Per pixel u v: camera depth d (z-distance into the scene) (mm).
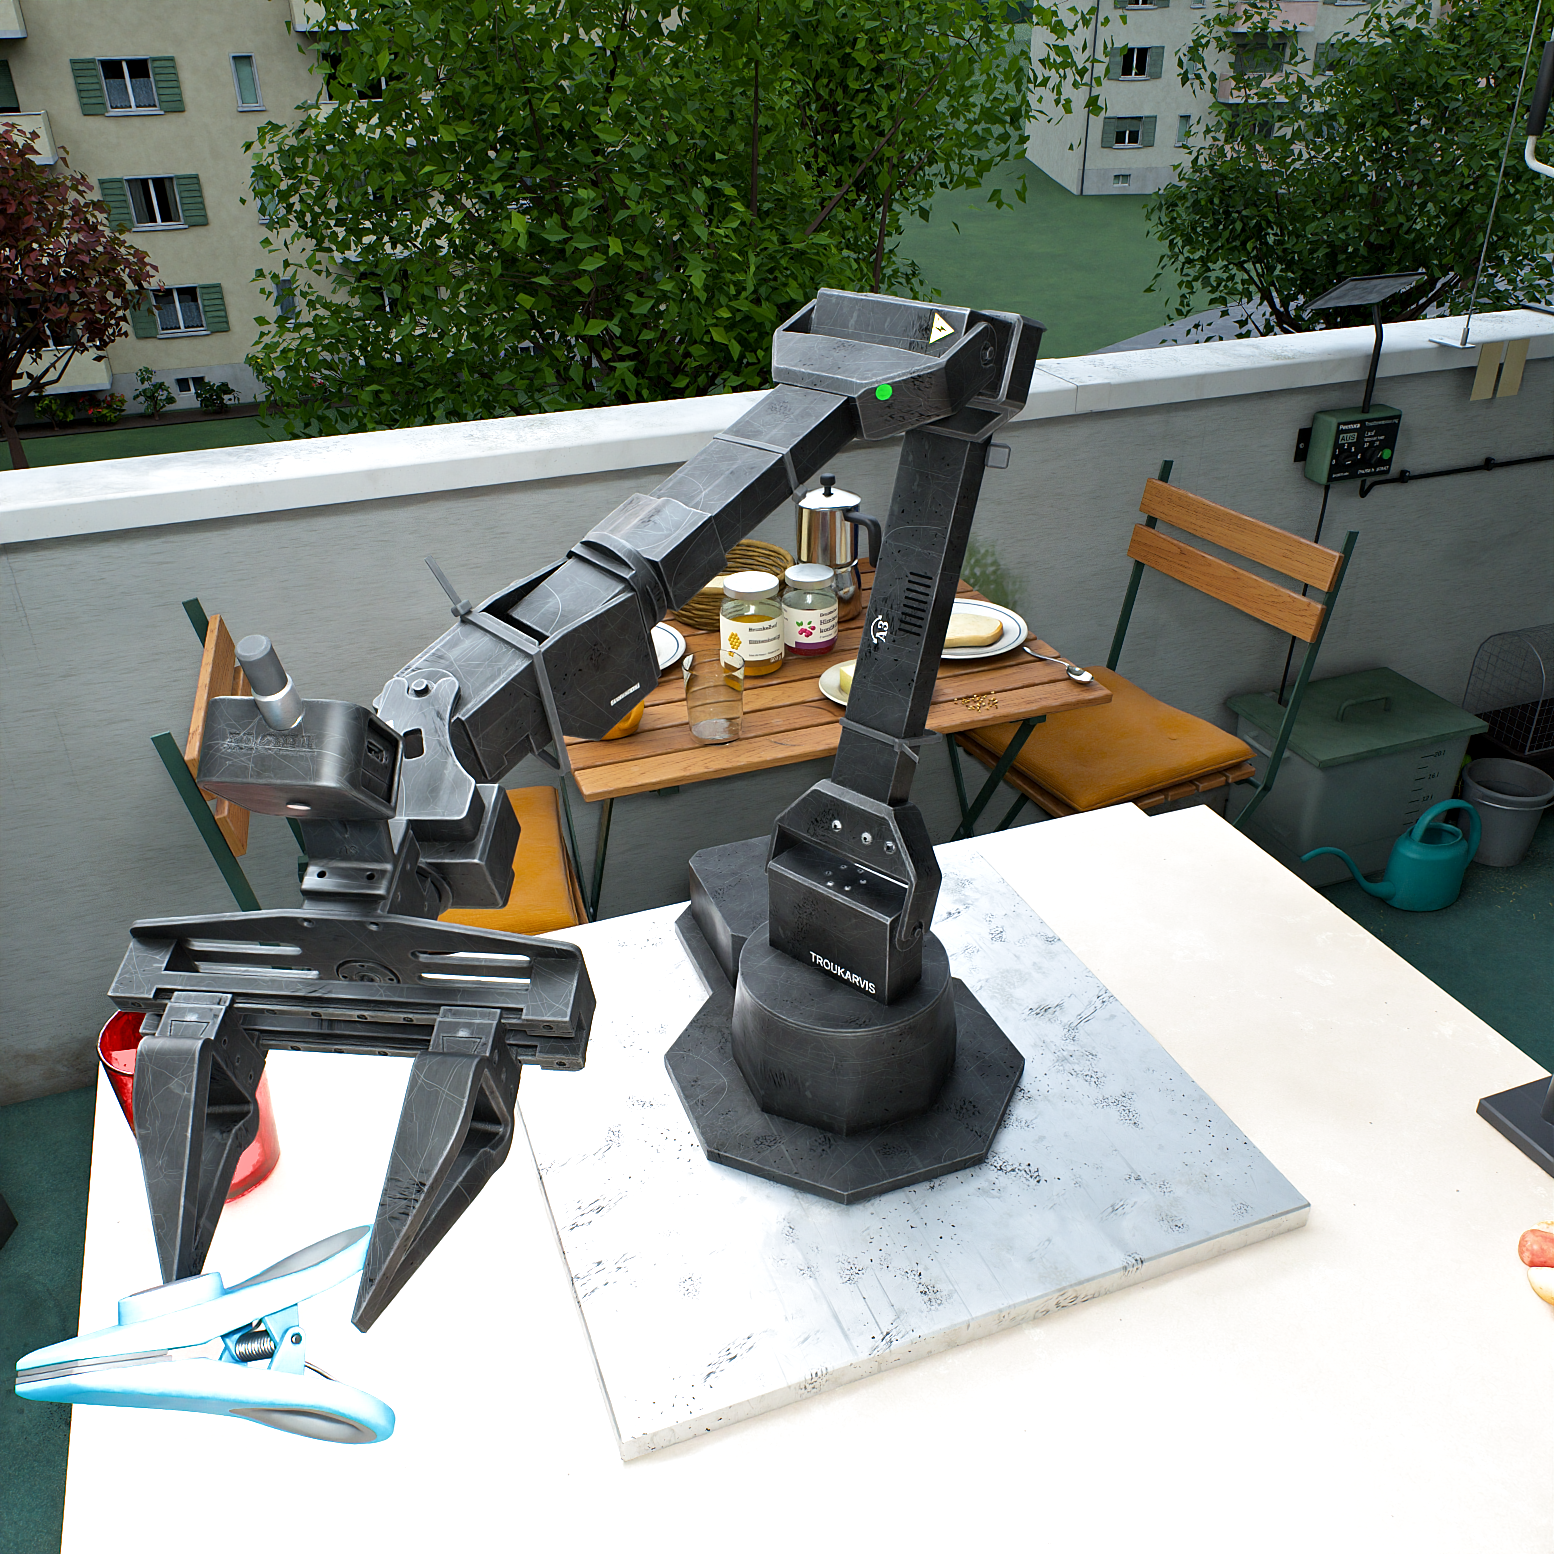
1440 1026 897
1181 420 2333
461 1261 742
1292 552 1989
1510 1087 846
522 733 529
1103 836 1105
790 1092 783
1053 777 1999
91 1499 626
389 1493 627
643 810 2319
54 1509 1572
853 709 755
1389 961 957
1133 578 2308
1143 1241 724
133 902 2079
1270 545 2024
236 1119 445
